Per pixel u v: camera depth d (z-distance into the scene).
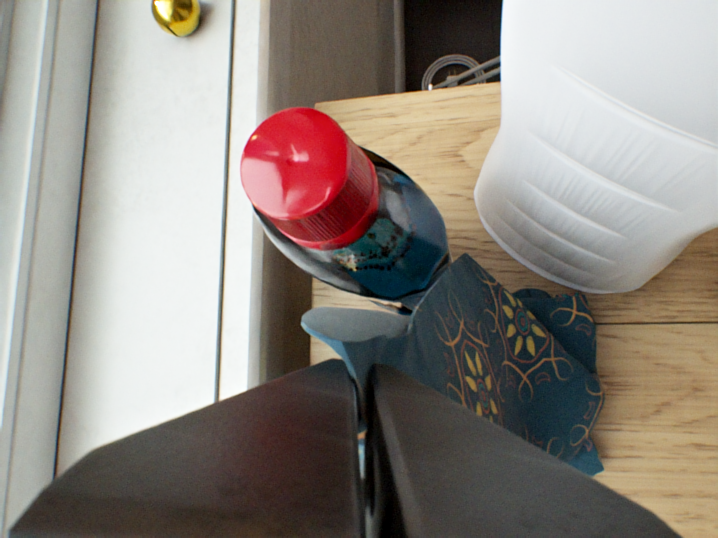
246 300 0.286
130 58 0.331
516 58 0.124
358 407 0.084
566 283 0.291
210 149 0.307
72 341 0.306
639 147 0.117
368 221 0.161
